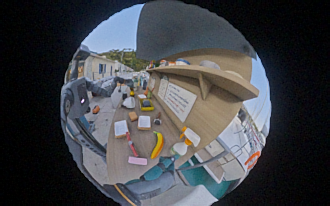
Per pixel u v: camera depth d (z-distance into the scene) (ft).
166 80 2.136
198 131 1.061
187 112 1.314
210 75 0.444
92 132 1.915
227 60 0.415
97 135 2.061
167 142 1.182
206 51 0.682
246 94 0.181
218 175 1.399
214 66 0.441
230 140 2.605
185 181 1.462
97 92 0.938
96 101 4.511
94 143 0.774
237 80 0.190
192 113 1.216
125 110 1.655
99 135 2.168
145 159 0.688
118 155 0.600
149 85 4.504
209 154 3.452
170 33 0.702
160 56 2.653
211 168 2.208
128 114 1.558
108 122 3.396
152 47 1.621
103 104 4.731
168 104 2.028
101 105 4.453
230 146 2.068
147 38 0.979
